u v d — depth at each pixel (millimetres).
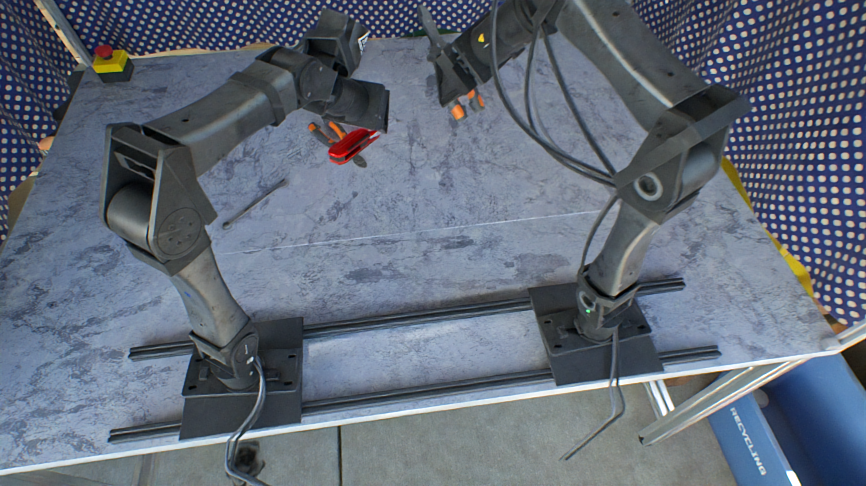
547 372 798
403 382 809
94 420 776
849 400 1370
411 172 1085
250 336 692
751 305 890
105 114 1209
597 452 1530
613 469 1501
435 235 986
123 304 897
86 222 1010
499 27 619
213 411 757
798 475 1486
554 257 953
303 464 1513
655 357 805
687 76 479
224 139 507
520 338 854
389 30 1381
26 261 954
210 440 765
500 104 1221
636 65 481
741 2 988
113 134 458
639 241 607
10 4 1121
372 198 1041
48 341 855
